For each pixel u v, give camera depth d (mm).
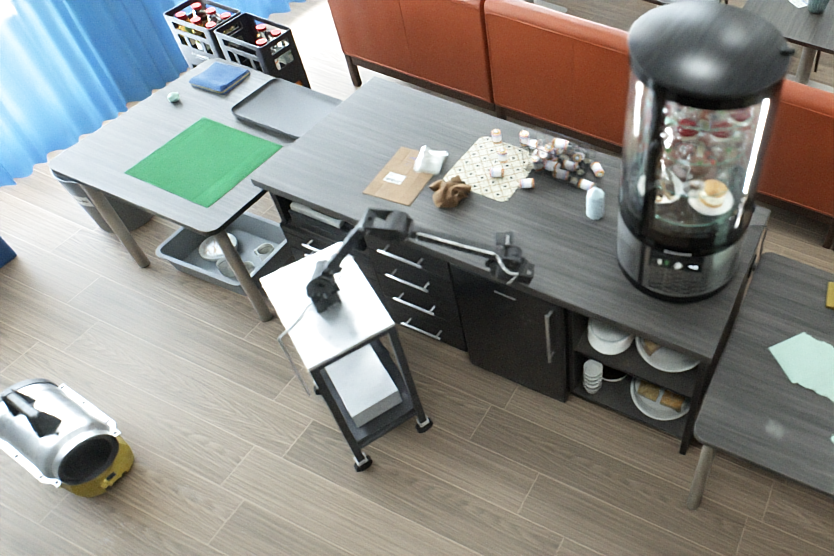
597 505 2927
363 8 4149
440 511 2858
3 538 2660
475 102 4362
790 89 3445
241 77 3508
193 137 3204
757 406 2502
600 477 3009
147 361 3206
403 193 2898
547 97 4058
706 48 2066
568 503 2923
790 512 2973
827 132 3481
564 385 3073
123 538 2693
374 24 4207
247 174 3072
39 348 3206
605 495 2958
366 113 3231
